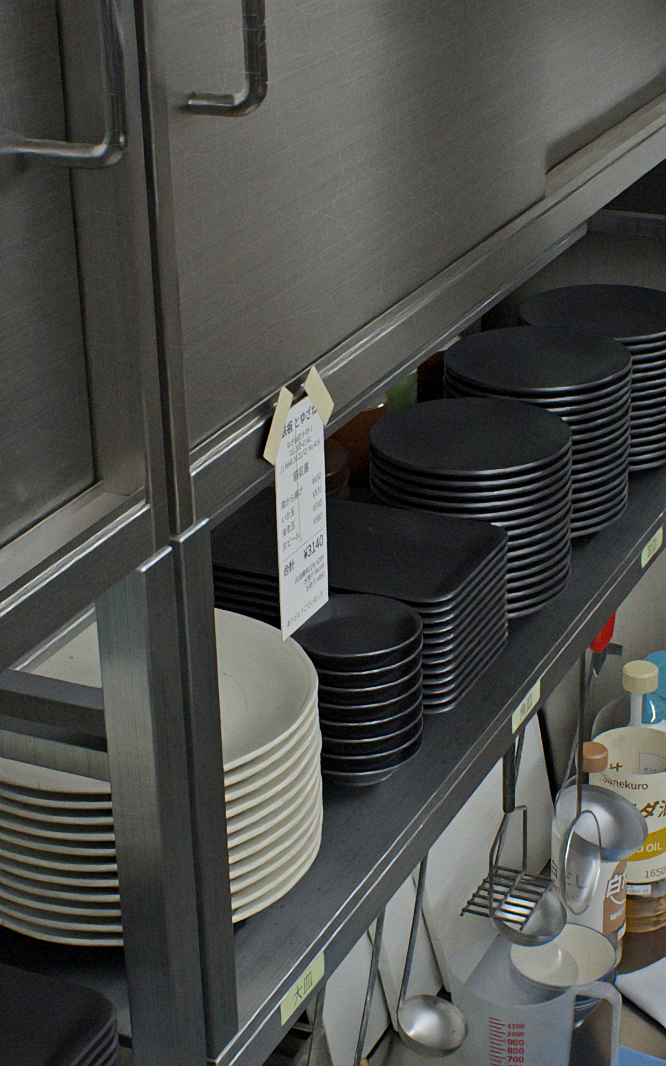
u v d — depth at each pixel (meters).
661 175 2.291
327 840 1.379
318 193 1.139
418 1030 1.740
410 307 1.273
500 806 2.421
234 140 1.043
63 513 0.987
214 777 1.117
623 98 1.671
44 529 0.974
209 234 1.035
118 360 0.987
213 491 1.067
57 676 1.352
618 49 1.641
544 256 1.886
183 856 1.098
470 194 1.342
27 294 0.937
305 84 1.105
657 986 2.279
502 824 1.770
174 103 0.984
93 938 1.237
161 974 1.111
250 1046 1.212
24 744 1.100
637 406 1.873
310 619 1.441
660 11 1.724
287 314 1.127
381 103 1.196
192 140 1.005
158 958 1.107
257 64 0.974
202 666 1.084
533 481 1.617
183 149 0.998
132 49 0.931
